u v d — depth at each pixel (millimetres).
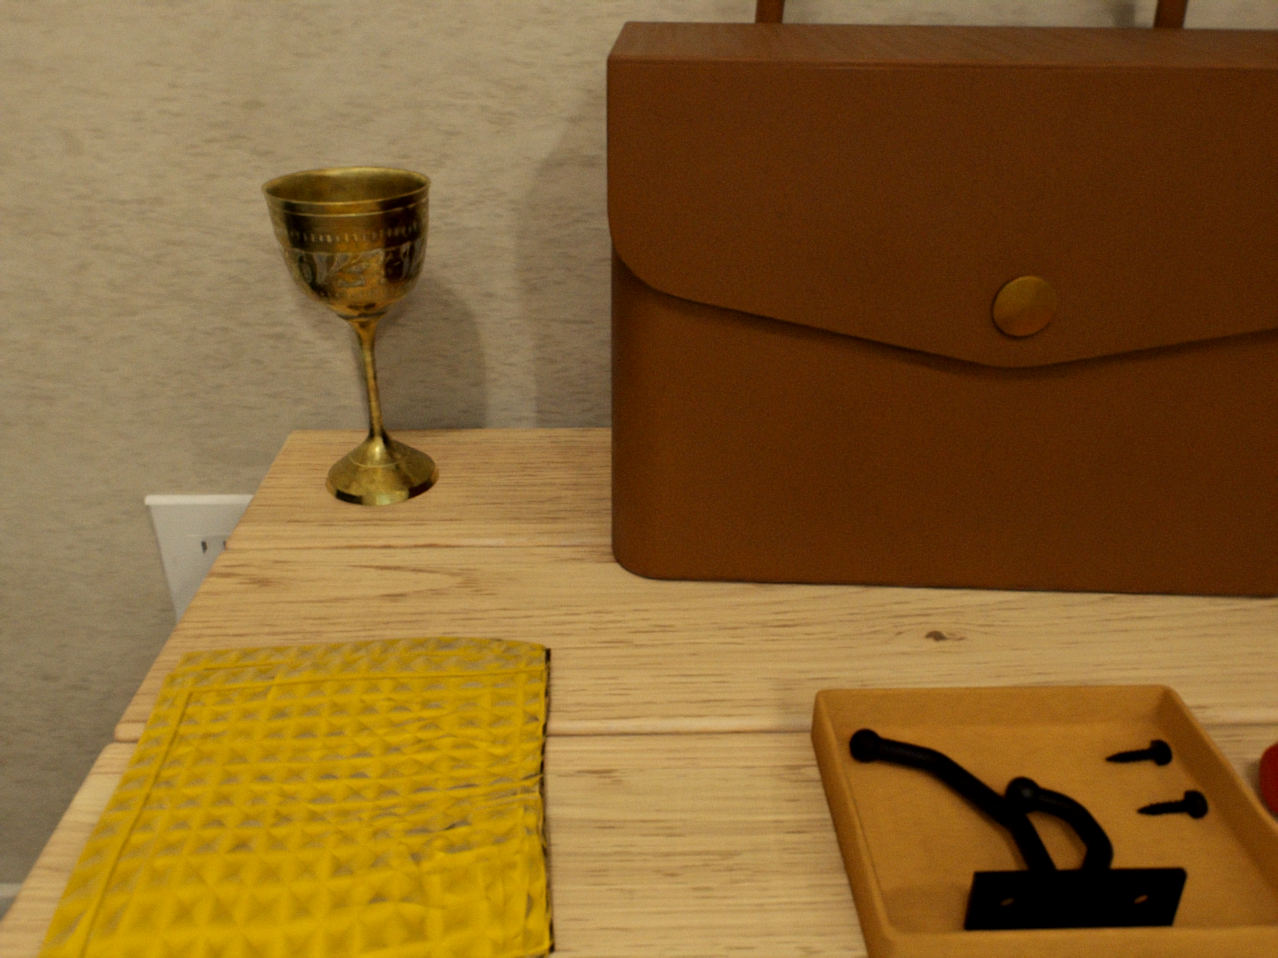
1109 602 419
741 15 485
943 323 363
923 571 419
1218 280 352
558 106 502
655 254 356
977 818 312
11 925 281
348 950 268
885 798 319
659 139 337
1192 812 312
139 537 610
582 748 343
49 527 605
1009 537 409
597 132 508
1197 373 374
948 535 410
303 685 357
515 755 331
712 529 413
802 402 385
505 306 549
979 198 342
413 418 579
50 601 630
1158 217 343
